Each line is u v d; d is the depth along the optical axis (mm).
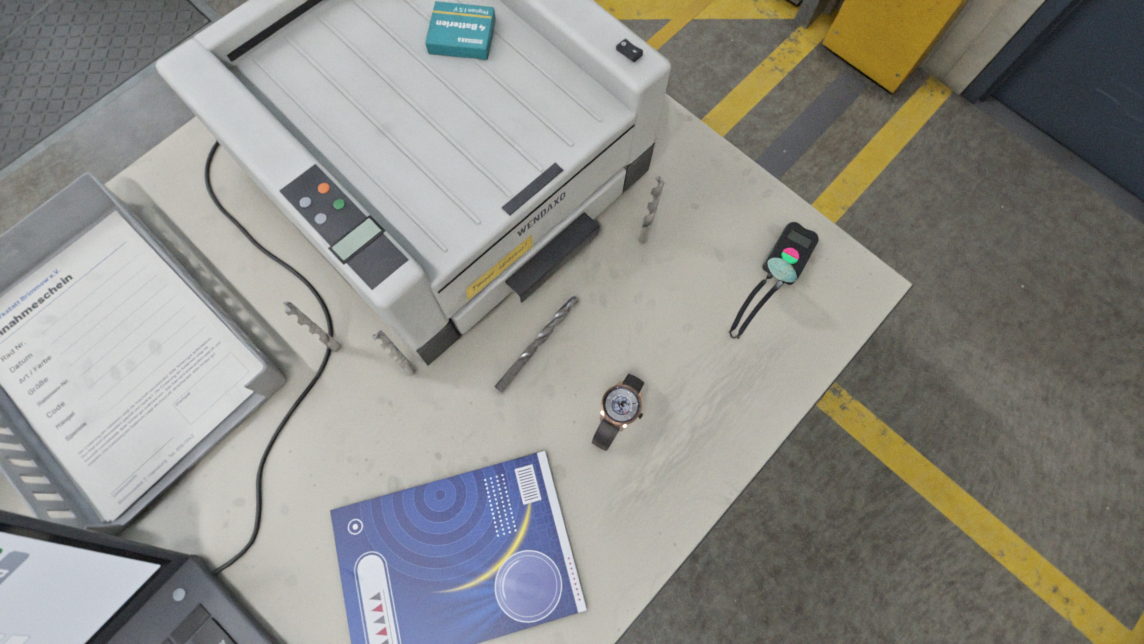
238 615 617
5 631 513
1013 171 1692
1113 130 1587
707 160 809
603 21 626
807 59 1798
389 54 652
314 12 668
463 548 650
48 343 710
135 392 694
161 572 613
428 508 662
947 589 1357
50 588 525
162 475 667
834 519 1400
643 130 681
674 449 692
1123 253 1620
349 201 558
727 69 1781
